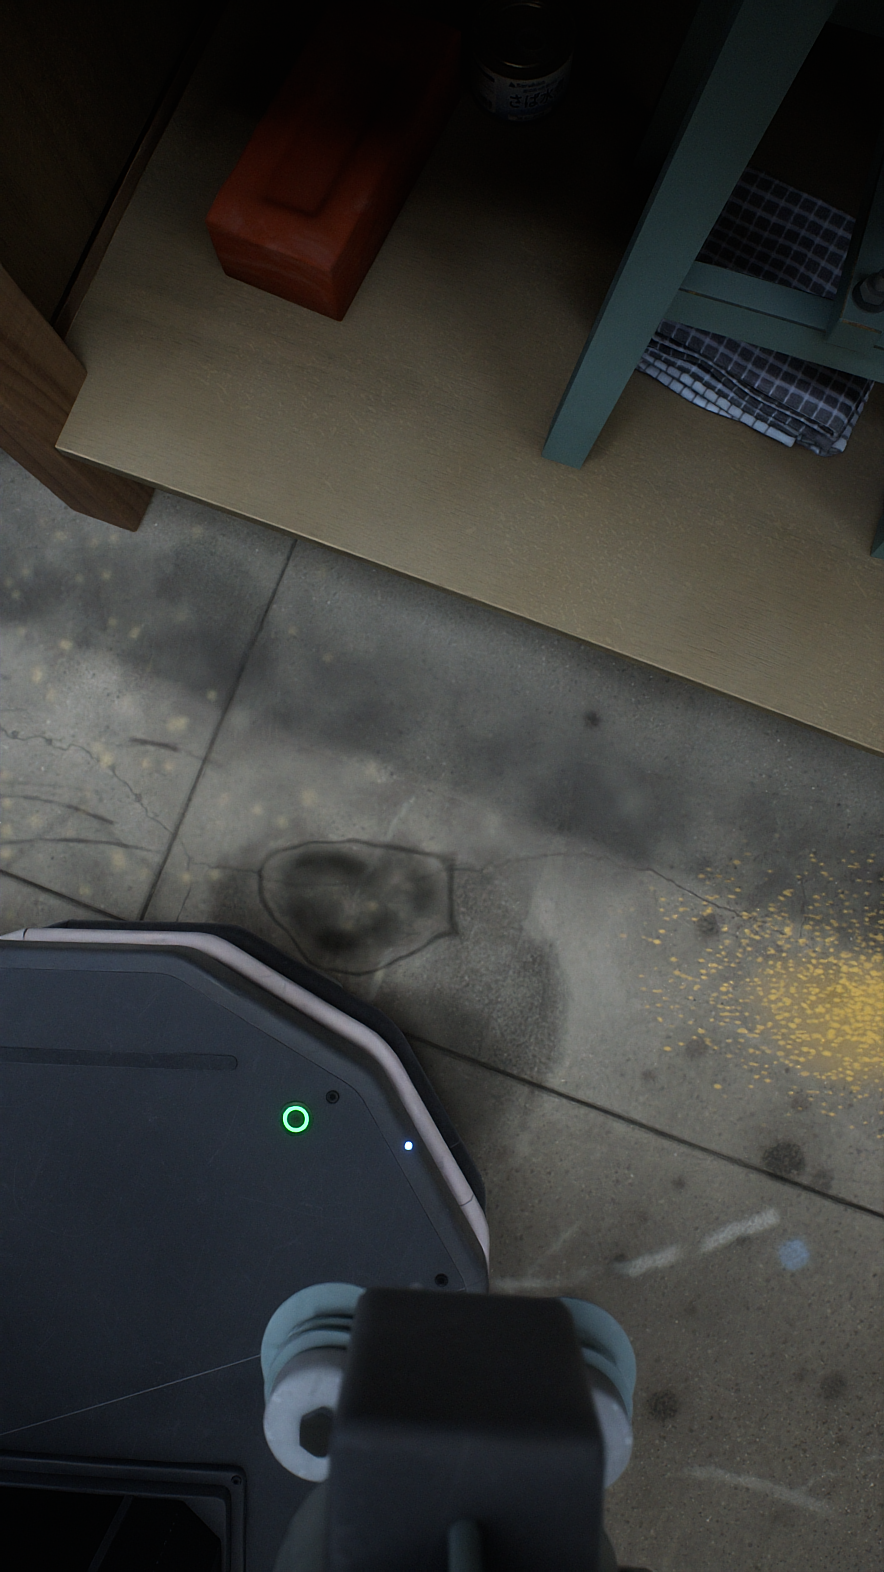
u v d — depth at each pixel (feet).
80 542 2.824
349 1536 0.323
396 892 2.728
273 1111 1.865
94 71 2.056
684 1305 2.629
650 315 1.587
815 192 2.220
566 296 2.211
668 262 1.453
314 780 2.758
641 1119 2.670
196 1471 1.795
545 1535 0.322
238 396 2.208
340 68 2.067
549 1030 2.692
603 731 2.751
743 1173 2.653
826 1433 2.594
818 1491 2.582
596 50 2.259
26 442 2.197
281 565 2.811
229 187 2.027
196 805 2.759
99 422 2.210
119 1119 1.869
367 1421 0.331
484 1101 2.680
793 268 1.977
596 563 2.162
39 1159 1.866
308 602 2.797
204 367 2.215
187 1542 1.675
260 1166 1.857
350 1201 1.849
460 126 2.249
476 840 2.735
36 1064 1.880
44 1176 1.863
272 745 2.766
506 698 2.764
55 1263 1.850
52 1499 1.731
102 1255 1.850
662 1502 2.589
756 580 2.152
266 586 2.803
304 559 2.806
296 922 2.727
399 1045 2.370
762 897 2.709
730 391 2.070
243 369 2.213
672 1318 2.627
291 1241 1.845
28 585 2.816
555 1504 0.323
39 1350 1.838
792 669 2.136
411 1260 1.839
